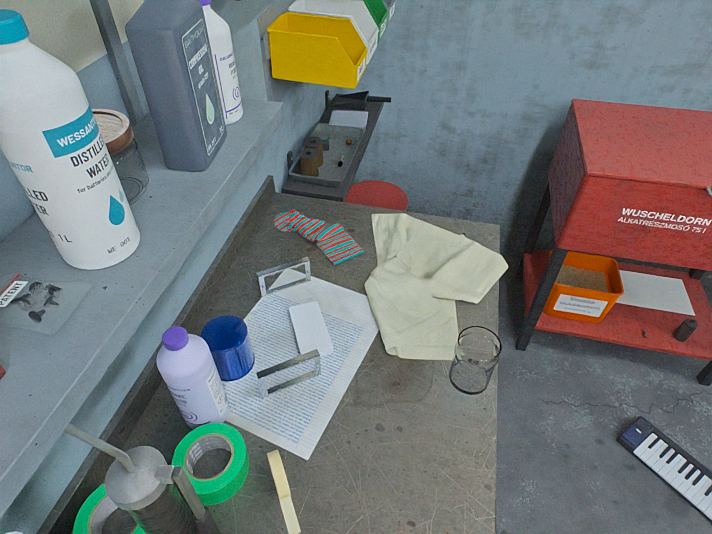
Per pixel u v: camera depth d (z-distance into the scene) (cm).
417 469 88.5
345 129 179.7
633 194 153.7
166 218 62.4
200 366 80.4
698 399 201.2
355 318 113.8
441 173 238.1
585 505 170.6
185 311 107.2
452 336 110.0
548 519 167.1
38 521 75.4
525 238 253.1
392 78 211.7
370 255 129.7
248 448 91.0
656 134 168.3
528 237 231.9
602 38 183.7
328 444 91.7
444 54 200.1
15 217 61.9
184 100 62.5
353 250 130.3
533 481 176.2
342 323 112.7
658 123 174.0
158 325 99.4
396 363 105.0
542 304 195.6
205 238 113.3
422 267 126.2
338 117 190.4
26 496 72.0
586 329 203.8
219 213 118.4
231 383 100.9
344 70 128.6
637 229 161.8
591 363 213.1
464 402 98.4
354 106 195.9
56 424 43.5
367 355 106.4
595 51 187.1
